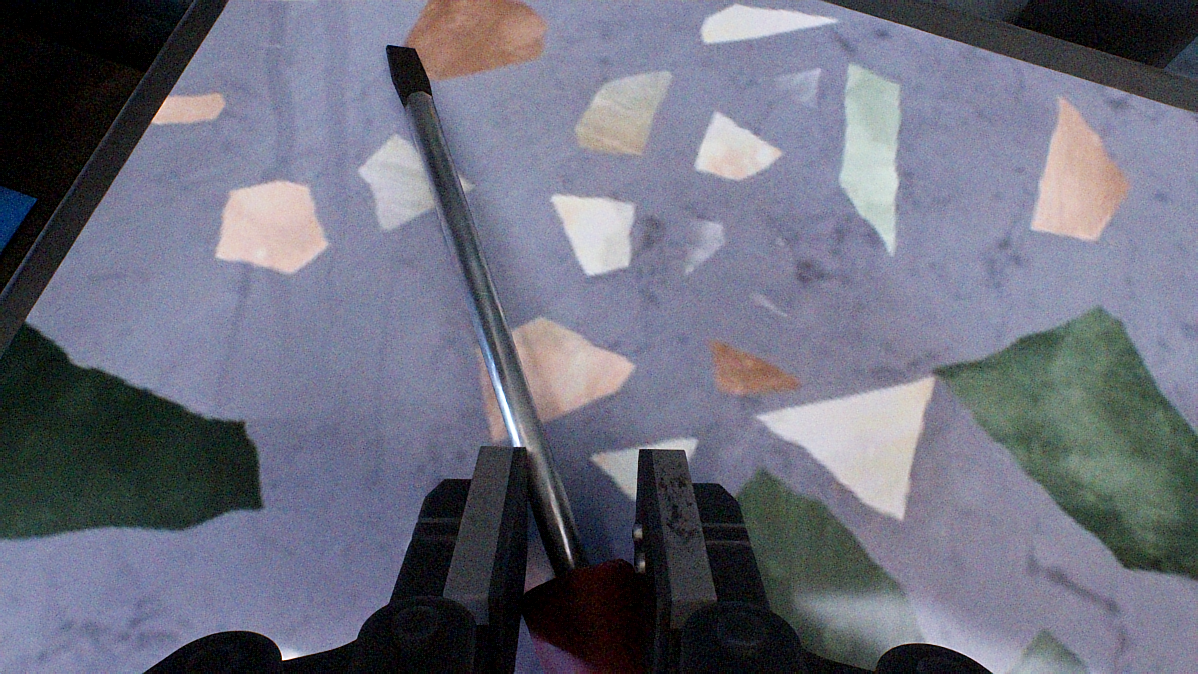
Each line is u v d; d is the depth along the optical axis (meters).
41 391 0.146
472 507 0.108
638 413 0.147
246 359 0.149
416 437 0.144
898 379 0.149
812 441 0.145
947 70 0.173
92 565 0.136
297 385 0.147
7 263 0.513
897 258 0.158
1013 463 0.145
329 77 0.169
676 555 0.099
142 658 0.132
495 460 0.119
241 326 0.151
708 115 0.168
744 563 0.104
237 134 0.164
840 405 0.148
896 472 0.144
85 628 0.133
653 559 0.098
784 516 0.141
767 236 0.159
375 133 0.165
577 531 0.127
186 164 0.162
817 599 0.136
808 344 0.151
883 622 0.135
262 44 0.172
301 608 0.135
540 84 0.170
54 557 0.137
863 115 0.168
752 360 0.150
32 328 0.150
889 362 0.151
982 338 0.152
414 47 0.172
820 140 0.166
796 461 0.144
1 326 0.151
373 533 0.139
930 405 0.148
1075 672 0.133
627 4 0.177
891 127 0.168
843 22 0.176
